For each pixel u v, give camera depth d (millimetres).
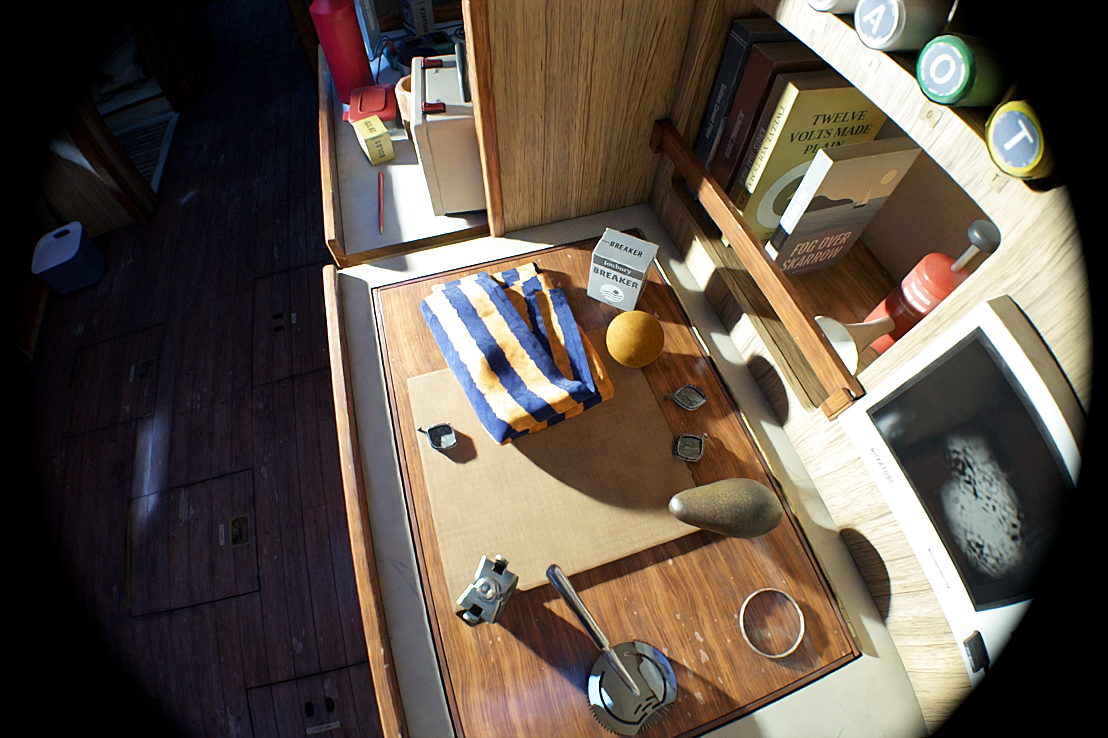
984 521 290
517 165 621
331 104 880
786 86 448
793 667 430
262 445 1376
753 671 430
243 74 2473
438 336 605
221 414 1423
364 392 577
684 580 475
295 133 2159
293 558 1217
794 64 465
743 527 450
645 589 470
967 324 281
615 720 395
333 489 1317
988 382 273
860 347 485
